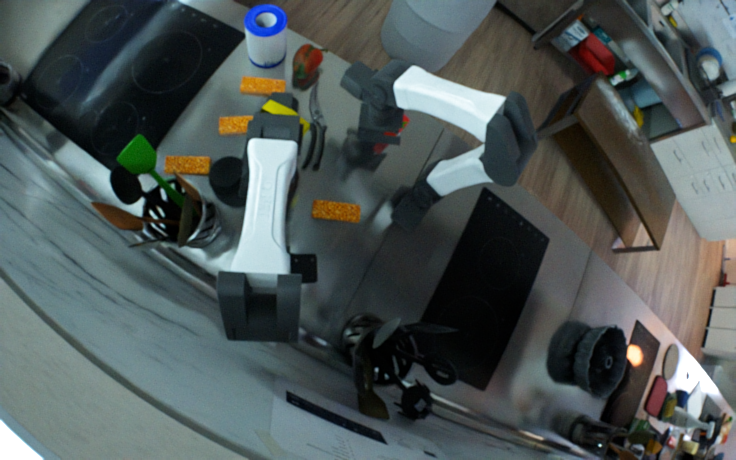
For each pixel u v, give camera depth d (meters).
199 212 0.624
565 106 1.972
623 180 1.680
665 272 2.390
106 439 0.136
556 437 0.912
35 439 0.094
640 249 1.900
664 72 1.574
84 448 0.117
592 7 1.567
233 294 0.318
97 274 0.332
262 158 0.391
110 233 0.547
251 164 0.389
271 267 0.338
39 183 0.452
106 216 0.392
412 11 1.411
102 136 0.671
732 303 2.352
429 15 1.369
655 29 1.694
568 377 0.940
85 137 0.658
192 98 0.741
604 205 1.974
